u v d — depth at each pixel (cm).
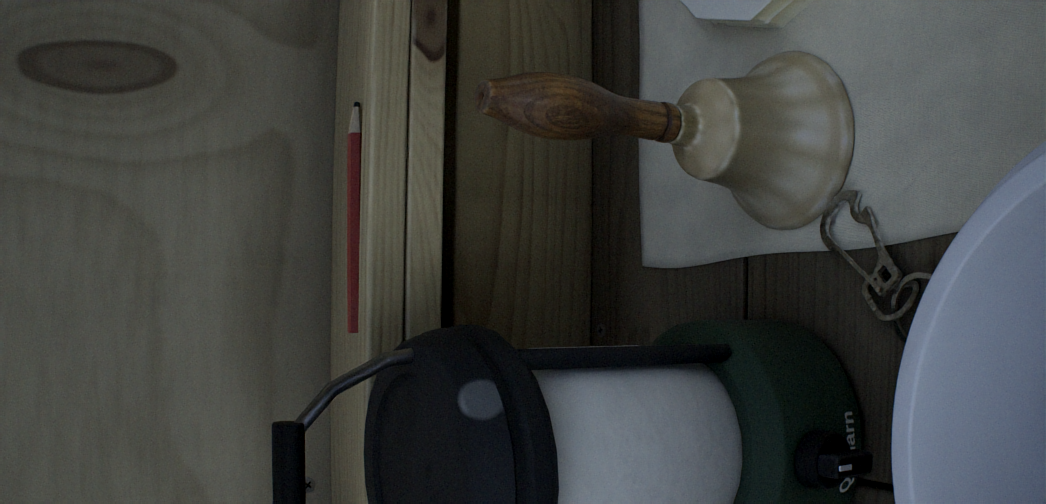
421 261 43.5
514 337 56.0
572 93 37.8
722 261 49.3
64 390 44.1
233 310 48.5
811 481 38.0
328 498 51.0
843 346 42.5
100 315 45.1
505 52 55.8
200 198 47.7
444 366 33.9
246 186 48.9
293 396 50.1
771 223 45.3
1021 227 22.8
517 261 56.1
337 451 50.1
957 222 37.3
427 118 43.6
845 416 40.4
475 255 54.7
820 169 42.2
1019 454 26.5
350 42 49.6
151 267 46.4
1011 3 34.8
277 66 49.7
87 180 44.7
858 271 40.5
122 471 45.5
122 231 45.6
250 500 48.8
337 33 51.4
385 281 42.6
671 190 52.6
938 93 38.1
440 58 44.0
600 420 35.5
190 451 47.3
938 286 23.7
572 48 58.1
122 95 45.6
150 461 46.2
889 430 40.1
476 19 54.8
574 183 58.1
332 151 51.3
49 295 43.8
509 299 55.8
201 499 47.5
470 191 54.6
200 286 47.7
